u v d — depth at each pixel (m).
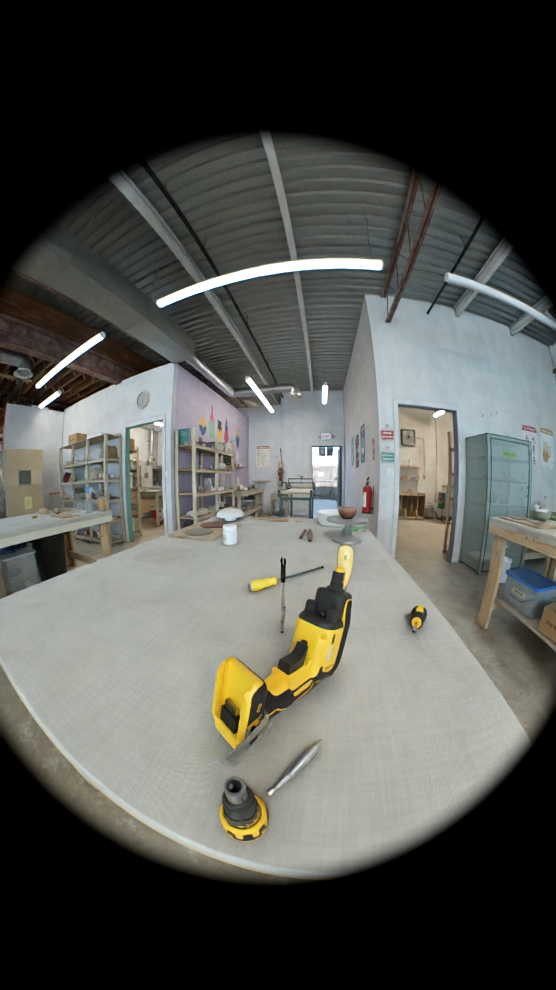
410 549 3.495
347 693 0.272
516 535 0.975
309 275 2.338
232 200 1.195
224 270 2.252
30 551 1.611
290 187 1.036
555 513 1.024
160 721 0.215
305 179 0.939
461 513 2.603
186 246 1.729
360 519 1.090
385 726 0.203
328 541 1.121
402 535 4.458
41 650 0.257
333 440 6.984
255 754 0.187
